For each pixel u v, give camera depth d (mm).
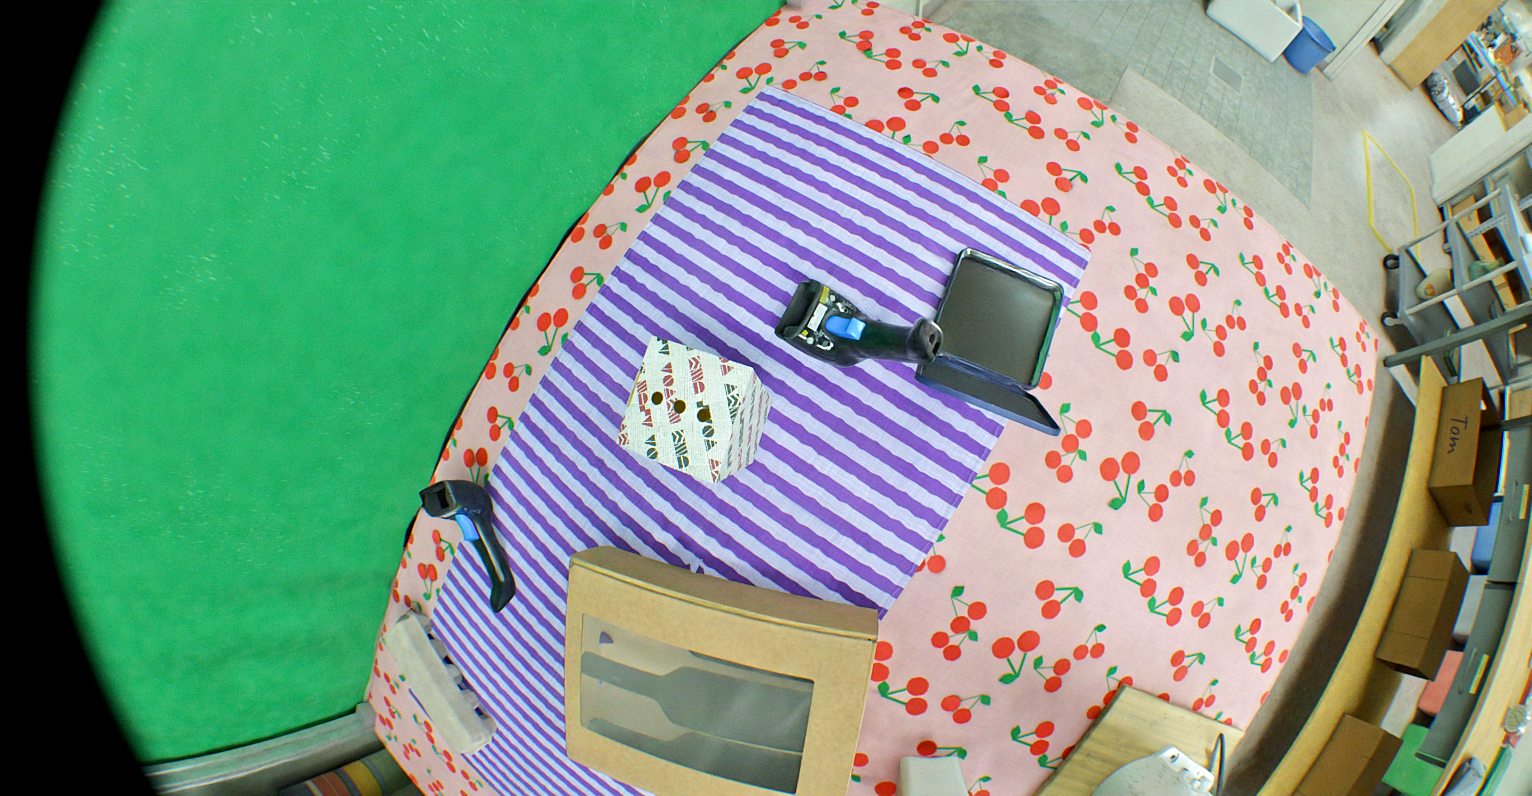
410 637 397
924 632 453
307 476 292
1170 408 494
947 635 450
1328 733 645
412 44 243
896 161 587
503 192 457
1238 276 529
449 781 377
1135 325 521
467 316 490
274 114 145
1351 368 481
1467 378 1081
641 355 542
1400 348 1182
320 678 297
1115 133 590
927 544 476
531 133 438
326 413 313
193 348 121
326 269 266
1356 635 736
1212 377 499
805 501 493
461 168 383
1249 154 1432
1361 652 711
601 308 560
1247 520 450
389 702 412
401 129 287
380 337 362
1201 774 341
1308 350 495
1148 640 427
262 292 194
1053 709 416
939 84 620
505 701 431
